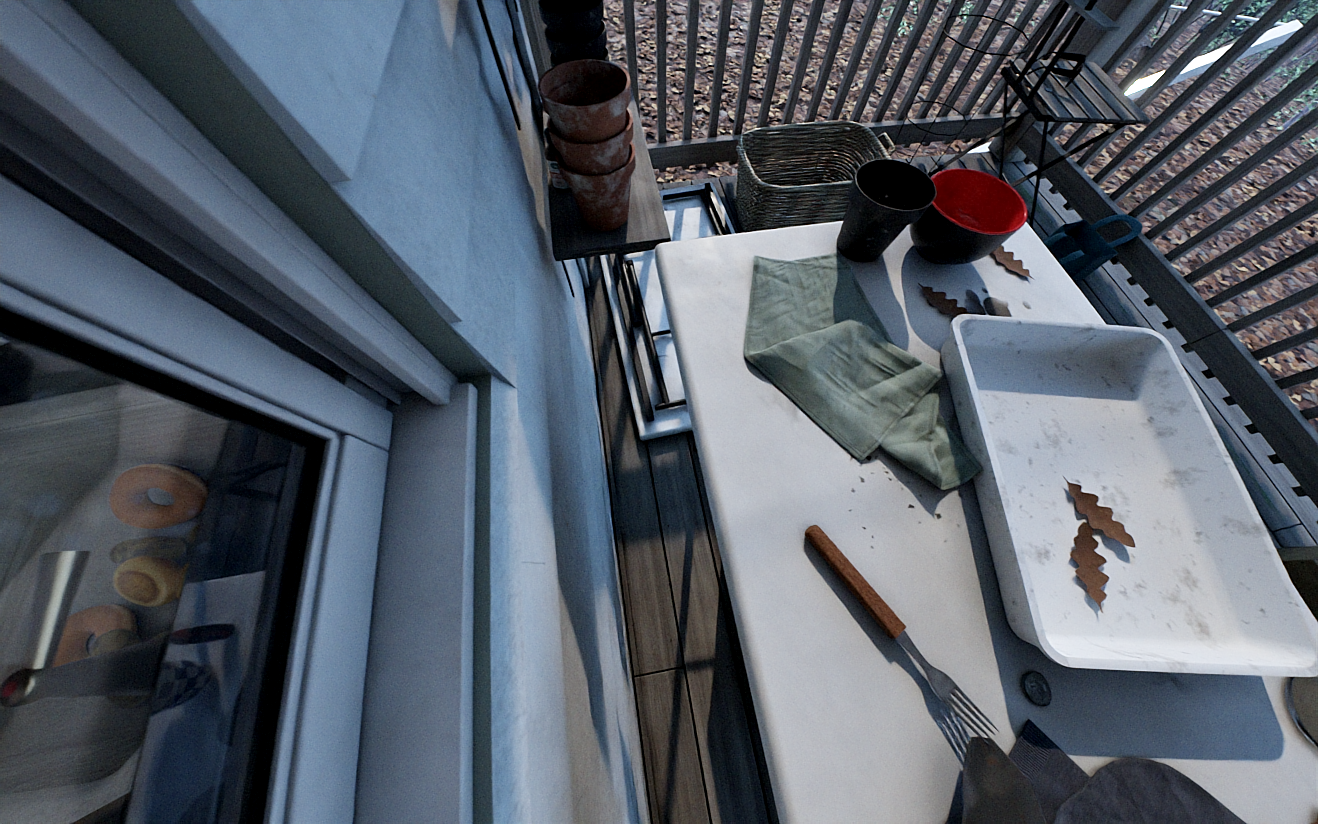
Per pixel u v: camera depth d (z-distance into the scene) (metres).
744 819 0.835
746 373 0.433
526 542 0.372
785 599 0.340
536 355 0.518
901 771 0.291
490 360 0.349
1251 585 0.317
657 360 1.228
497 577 0.299
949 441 0.396
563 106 0.486
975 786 0.275
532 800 0.287
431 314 0.277
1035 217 1.601
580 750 0.422
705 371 0.434
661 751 0.885
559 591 0.458
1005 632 0.328
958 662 0.320
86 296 0.141
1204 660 0.284
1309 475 1.015
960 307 0.466
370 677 0.253
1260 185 2.787
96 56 0.118
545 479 0.458
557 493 0.523
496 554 0.305
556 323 0.703
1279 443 1.064
